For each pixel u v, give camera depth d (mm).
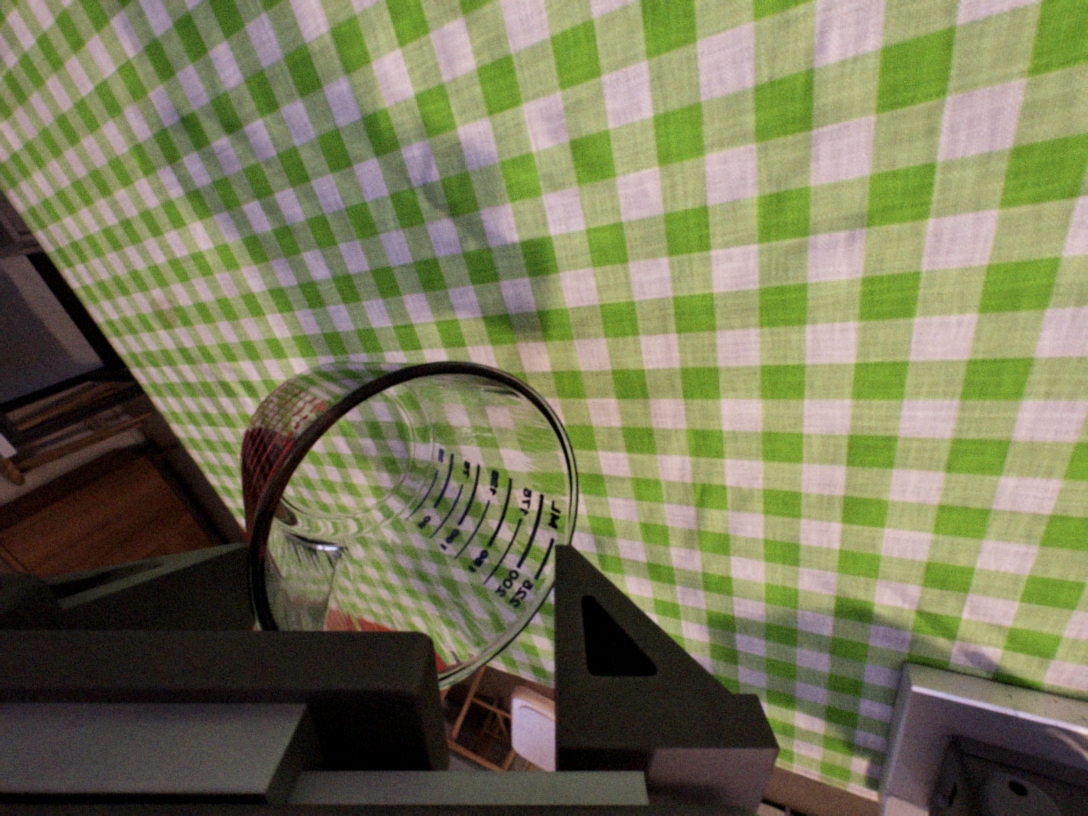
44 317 2207
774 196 163
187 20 229
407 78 197
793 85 146
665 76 158
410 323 270
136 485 2587
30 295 2164
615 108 170
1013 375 160
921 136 139
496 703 2639
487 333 250
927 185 144
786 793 1902
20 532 2196
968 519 191
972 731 227
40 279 2191
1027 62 123
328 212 254
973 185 140
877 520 209
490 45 177
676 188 175
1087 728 201
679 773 68
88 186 338
